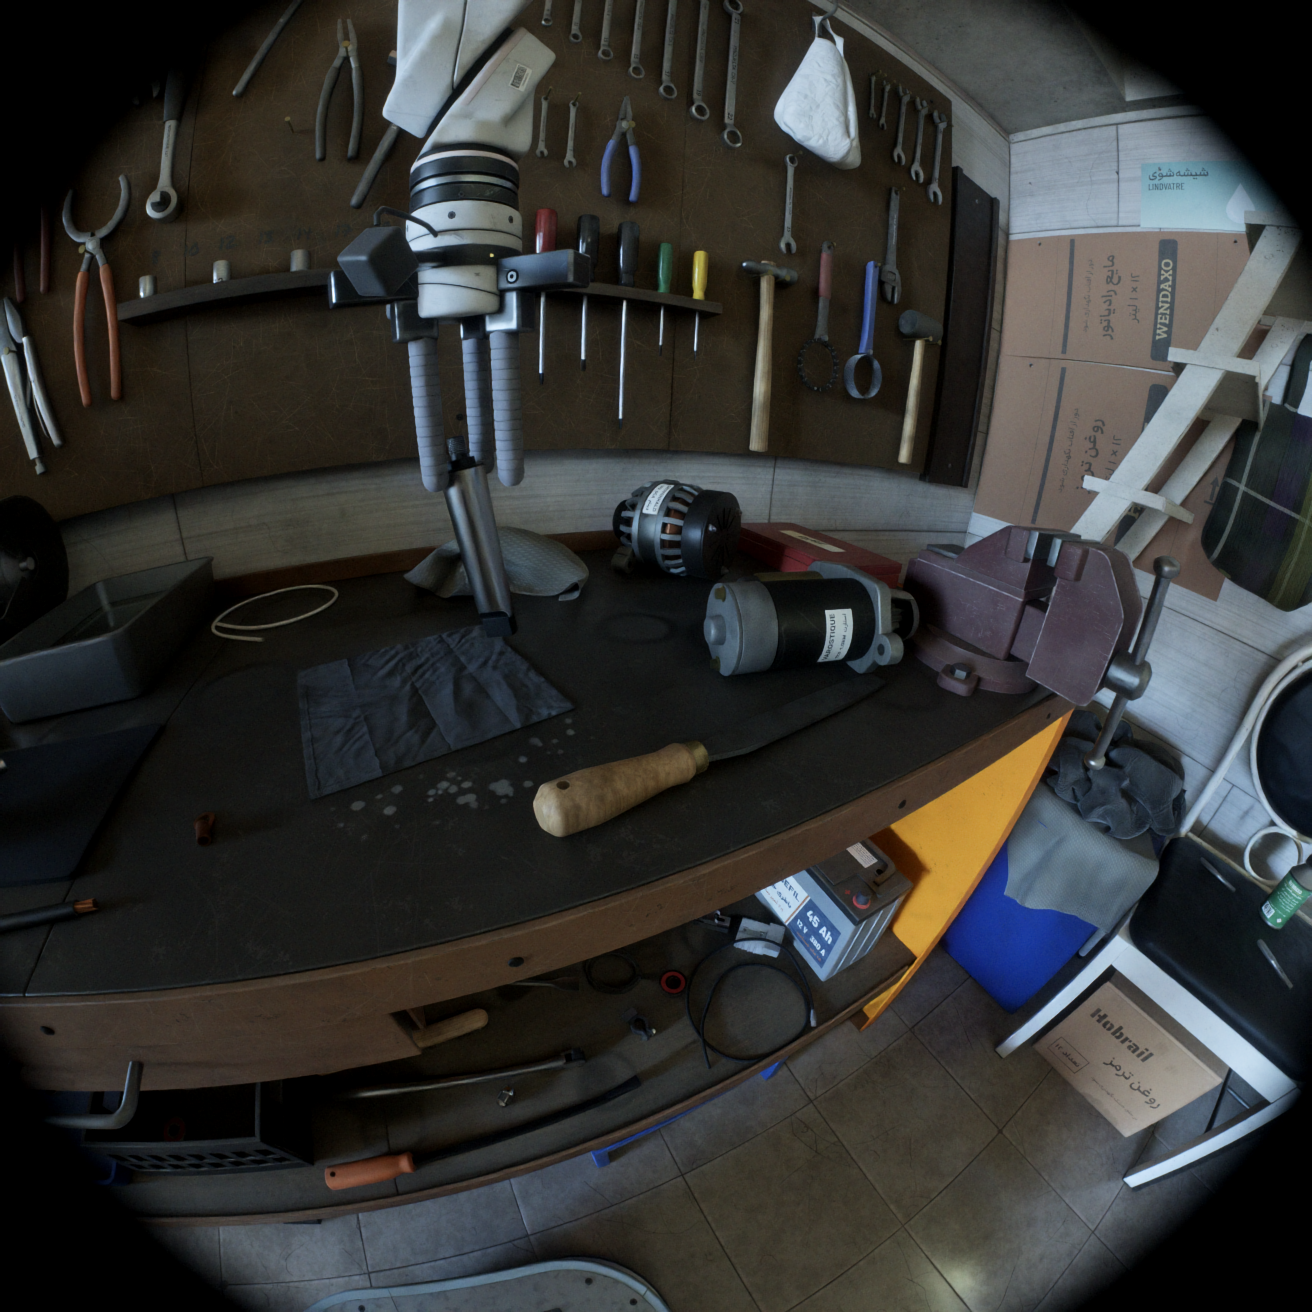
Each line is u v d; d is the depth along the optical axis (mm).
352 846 218
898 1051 769
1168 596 758
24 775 188
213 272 331
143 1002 114
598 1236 478
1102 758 366
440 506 647
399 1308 236
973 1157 543
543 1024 617
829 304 721
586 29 361
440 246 188
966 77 556
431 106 145
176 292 309
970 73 538
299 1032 176
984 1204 458
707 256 574
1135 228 566
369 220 406
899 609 426
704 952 752
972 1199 473
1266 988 323
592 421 656
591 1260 360
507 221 198
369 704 334
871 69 507
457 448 282
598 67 400
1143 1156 423
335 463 526
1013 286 888
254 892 179
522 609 522
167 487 426
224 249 339
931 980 911
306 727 301
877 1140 611
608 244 544
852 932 623
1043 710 390
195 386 396
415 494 624
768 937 754
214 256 336
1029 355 920
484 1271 400
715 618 389
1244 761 615
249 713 310
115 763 226
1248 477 501
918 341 794
